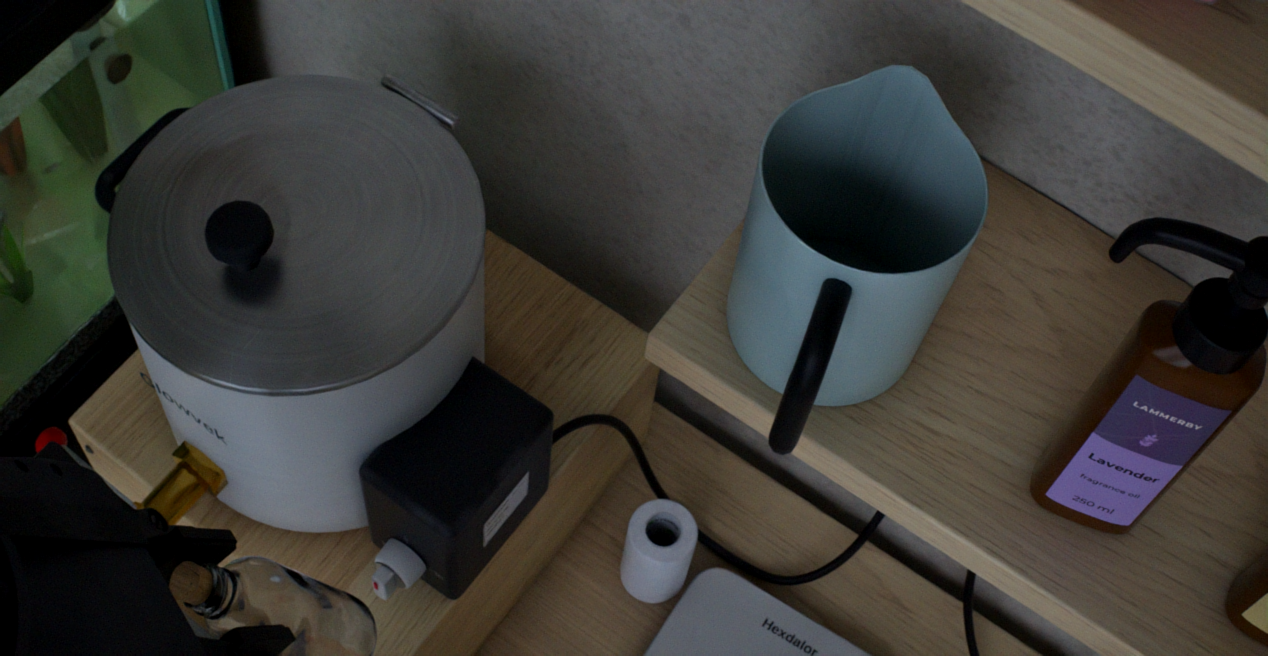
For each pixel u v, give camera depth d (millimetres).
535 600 968
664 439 1037
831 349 528
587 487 954
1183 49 368
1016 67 650
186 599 524
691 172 864
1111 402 531
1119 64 376
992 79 665
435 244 726
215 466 780
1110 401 531
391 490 743
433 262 721
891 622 977
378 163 745
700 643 942
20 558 387
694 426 1089
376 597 820
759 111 786
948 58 673
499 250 948
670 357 638
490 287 933
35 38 818
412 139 759
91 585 431
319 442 732
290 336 692
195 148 745
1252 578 566
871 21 687
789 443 562
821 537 1006
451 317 714
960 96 685
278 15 1032
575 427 860
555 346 914
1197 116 372
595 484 970
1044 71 641
